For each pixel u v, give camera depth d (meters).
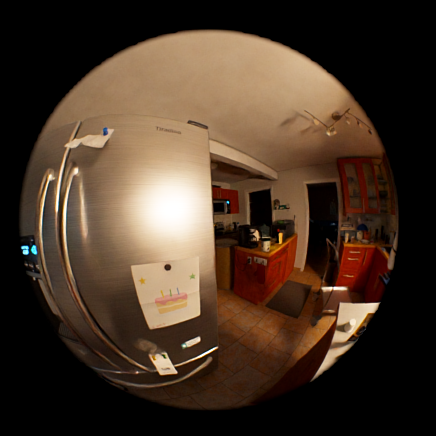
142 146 0.235
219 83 0.452
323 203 3.411
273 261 1.346
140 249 0.247
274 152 1.555
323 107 0.315
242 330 1.013
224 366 0.504
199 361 0.340
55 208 0.103
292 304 1.215
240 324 1.124
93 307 0.146
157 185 0.268
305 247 2.042
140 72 0.206
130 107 0.527
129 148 0.216
